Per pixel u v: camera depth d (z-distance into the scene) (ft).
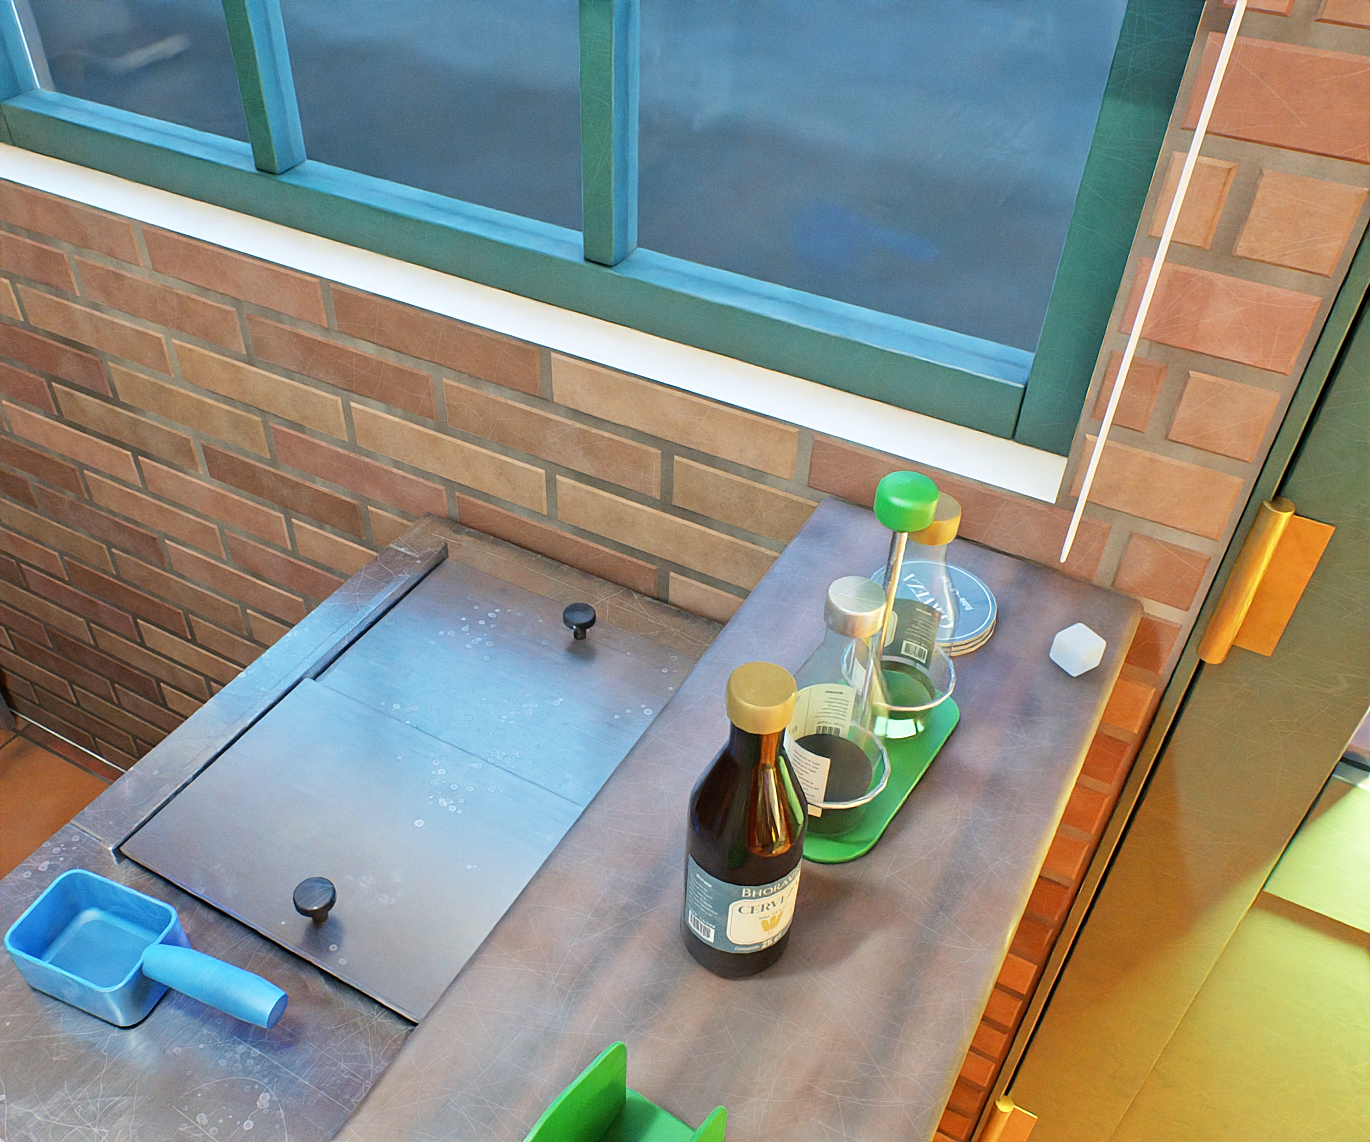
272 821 3.055
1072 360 2.923
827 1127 1.949
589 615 3.537
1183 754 3.251
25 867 3.023
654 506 3.655
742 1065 2.025
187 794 3.117
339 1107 2.578
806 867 2.320
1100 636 2.800
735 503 3.474
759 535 3.510
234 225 4.043
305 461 4.402
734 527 3.541
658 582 3.844
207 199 4.138
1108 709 3.236
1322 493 2.652
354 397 4.063
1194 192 2.388
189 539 5.149
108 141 4.219
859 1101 1.981
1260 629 2.913
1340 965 3.457
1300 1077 3.803
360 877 2.933
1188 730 3.197
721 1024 2.079
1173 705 3.131
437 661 3.527
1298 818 3.186
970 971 2.158
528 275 3.622
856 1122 1.955
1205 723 3.158
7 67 4.373
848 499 3.266
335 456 4.294
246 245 3.936
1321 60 2.157
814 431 3.196
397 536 4.388
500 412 3.741
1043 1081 4.427
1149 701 3.162
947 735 2.551
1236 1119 4.073
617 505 3.721
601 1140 1.911
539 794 3.125
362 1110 1.965
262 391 4.286
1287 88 2.208
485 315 3.610
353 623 3.580
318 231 3.959
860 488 3.220
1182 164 2.369
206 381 4.420
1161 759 3.299
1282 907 3.439
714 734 2.568
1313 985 3.552
